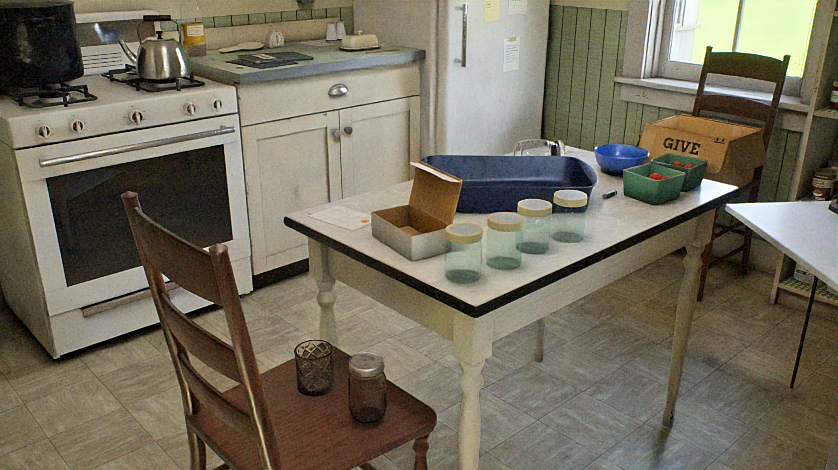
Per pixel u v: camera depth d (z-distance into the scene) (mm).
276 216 2991
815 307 2889
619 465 2079
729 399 2375
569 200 1565
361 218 1738
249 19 3317
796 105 2963
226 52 3120
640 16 3399
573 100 3818
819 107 2710
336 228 1681
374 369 1467
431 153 3421
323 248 1756
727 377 2494
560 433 2212
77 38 2546
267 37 3267
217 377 2489
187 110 2539
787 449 2145
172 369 2535
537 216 1511
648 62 3471
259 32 3347
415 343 2698
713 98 3165
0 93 2493
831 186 2775
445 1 3114
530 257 1532
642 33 3413
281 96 2839
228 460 1421
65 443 2165
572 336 2747
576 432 2217
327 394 1614
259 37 3354
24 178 2266
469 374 1476
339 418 1534
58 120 2289
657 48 3465
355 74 3047
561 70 3827
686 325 2099
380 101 3197
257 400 1233
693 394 2401
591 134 3789
